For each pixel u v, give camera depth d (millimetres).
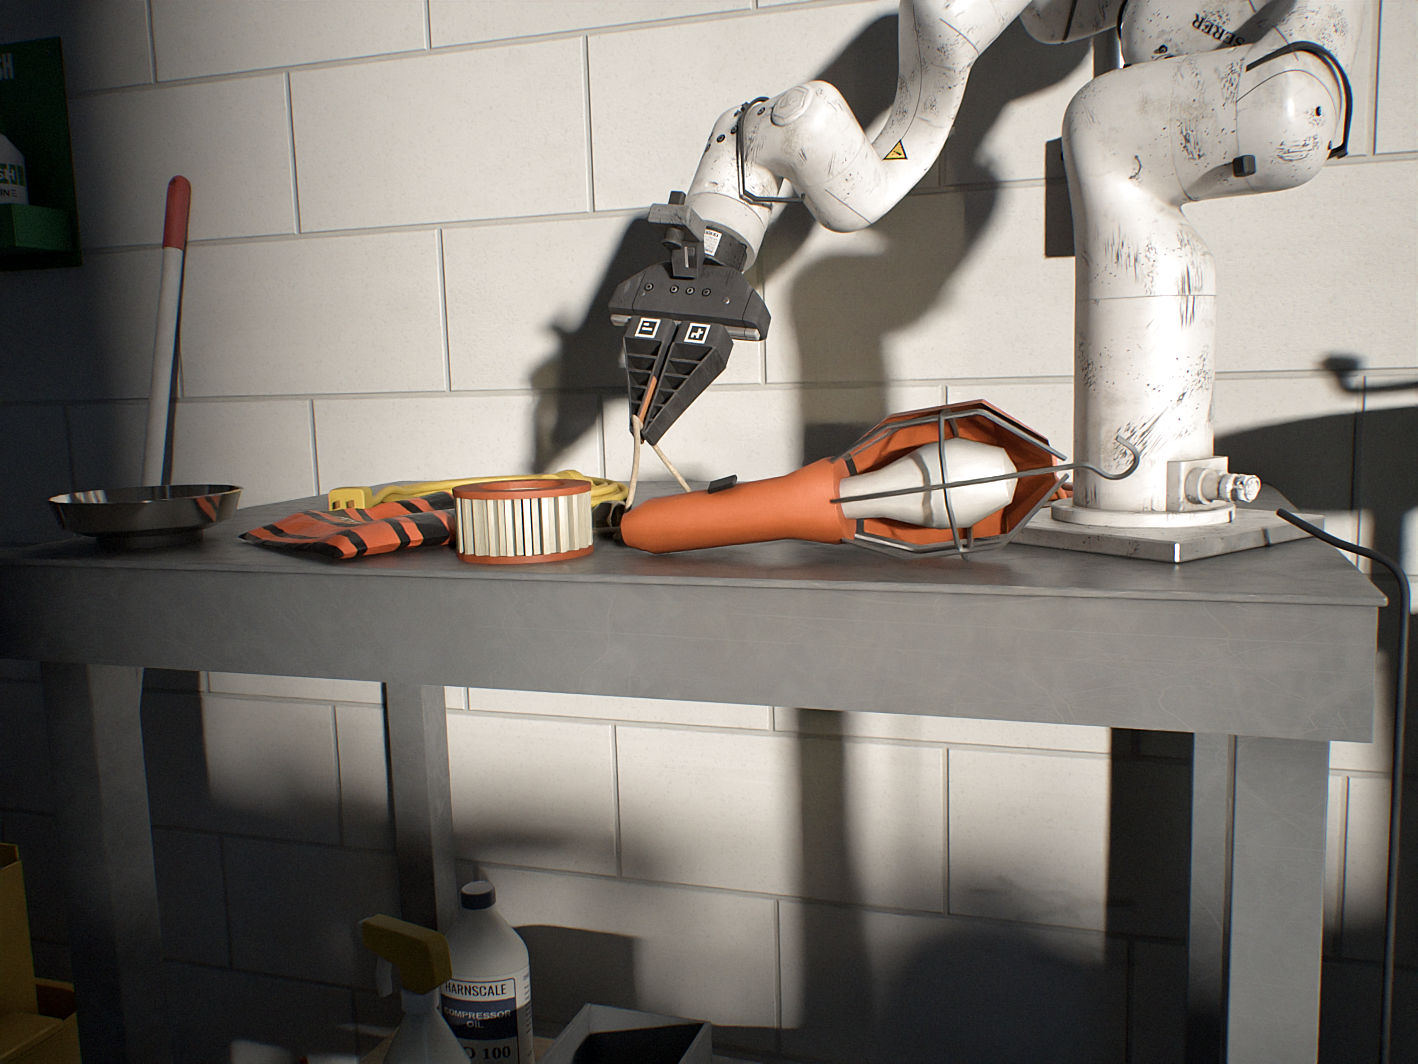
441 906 1535
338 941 1715
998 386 1331
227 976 1788
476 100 1477
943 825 1417
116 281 1681
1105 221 844
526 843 1597
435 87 1492
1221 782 1209
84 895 1044
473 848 1624
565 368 1488
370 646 875
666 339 1033
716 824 1508
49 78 1665
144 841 1070
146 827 1072
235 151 1593
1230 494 821
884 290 1355
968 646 740
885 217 1344
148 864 1074
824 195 1063
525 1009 1359
